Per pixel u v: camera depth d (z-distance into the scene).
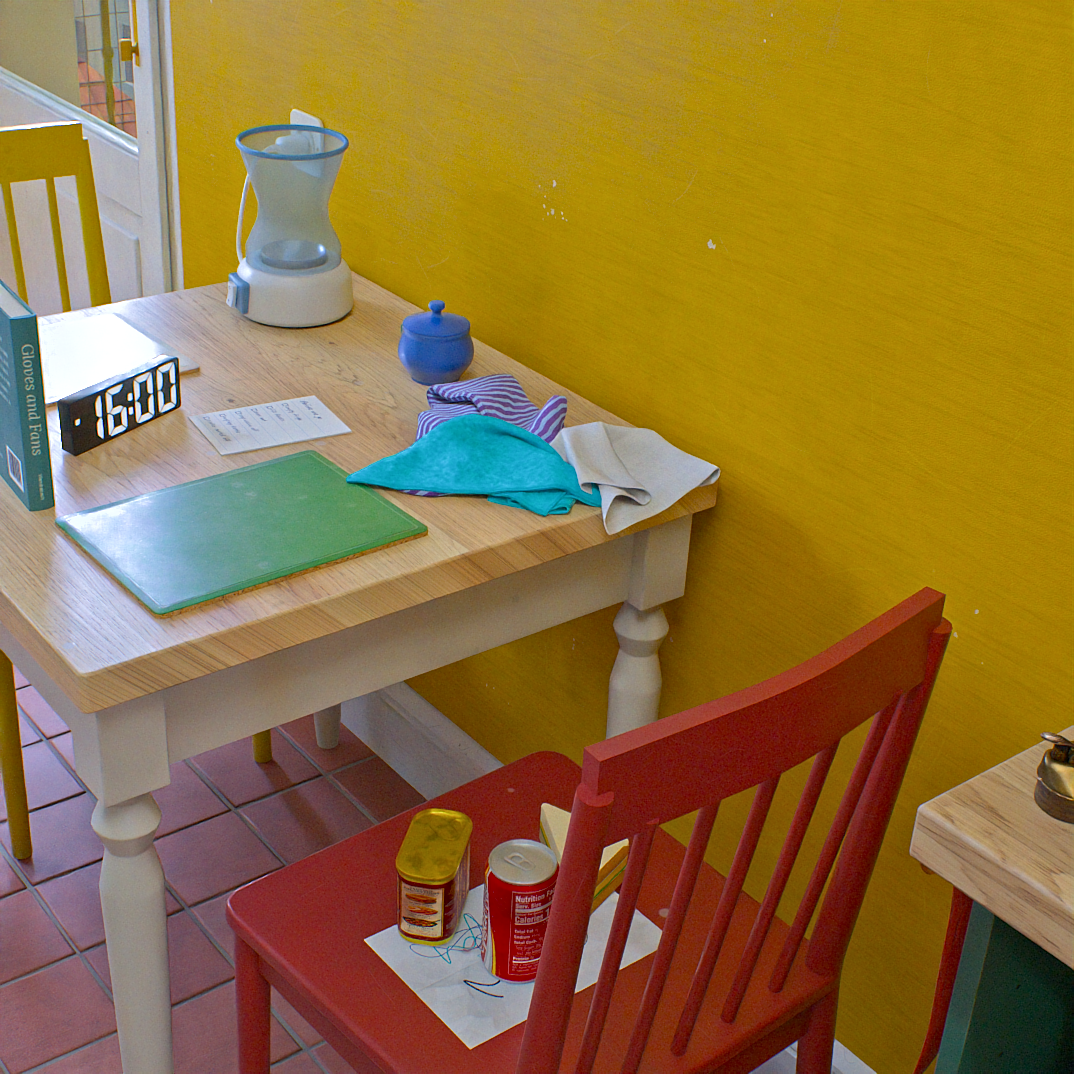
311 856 1.647
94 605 1.460
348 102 2.189
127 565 1.512
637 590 1.797
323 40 2.199
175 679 1.423
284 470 1.699
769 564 1.763
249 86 2.389
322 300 2.049
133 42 2.648
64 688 1.401
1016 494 1.477
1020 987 1.146
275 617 1.463
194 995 2.101
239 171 2.479
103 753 1.430
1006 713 1.552
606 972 1.248
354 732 2.614
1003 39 1.366
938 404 1.522
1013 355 1.441
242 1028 1.642
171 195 2.684
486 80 1.939
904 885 1.724
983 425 1.487
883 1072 1.828
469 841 1.572
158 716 1.451
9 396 1.574
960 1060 1.134
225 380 1.910
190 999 2.097
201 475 1.694
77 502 1.628
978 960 1.094
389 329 2.076
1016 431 1.459
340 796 2.476
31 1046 2.010
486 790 1.757
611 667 2.043
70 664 1.377
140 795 1.475
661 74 1.701
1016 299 1.423
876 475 1.607
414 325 1.897
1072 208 1.355
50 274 3.213
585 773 1.113
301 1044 2.040
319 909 1.579
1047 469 1.443
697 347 1.765
